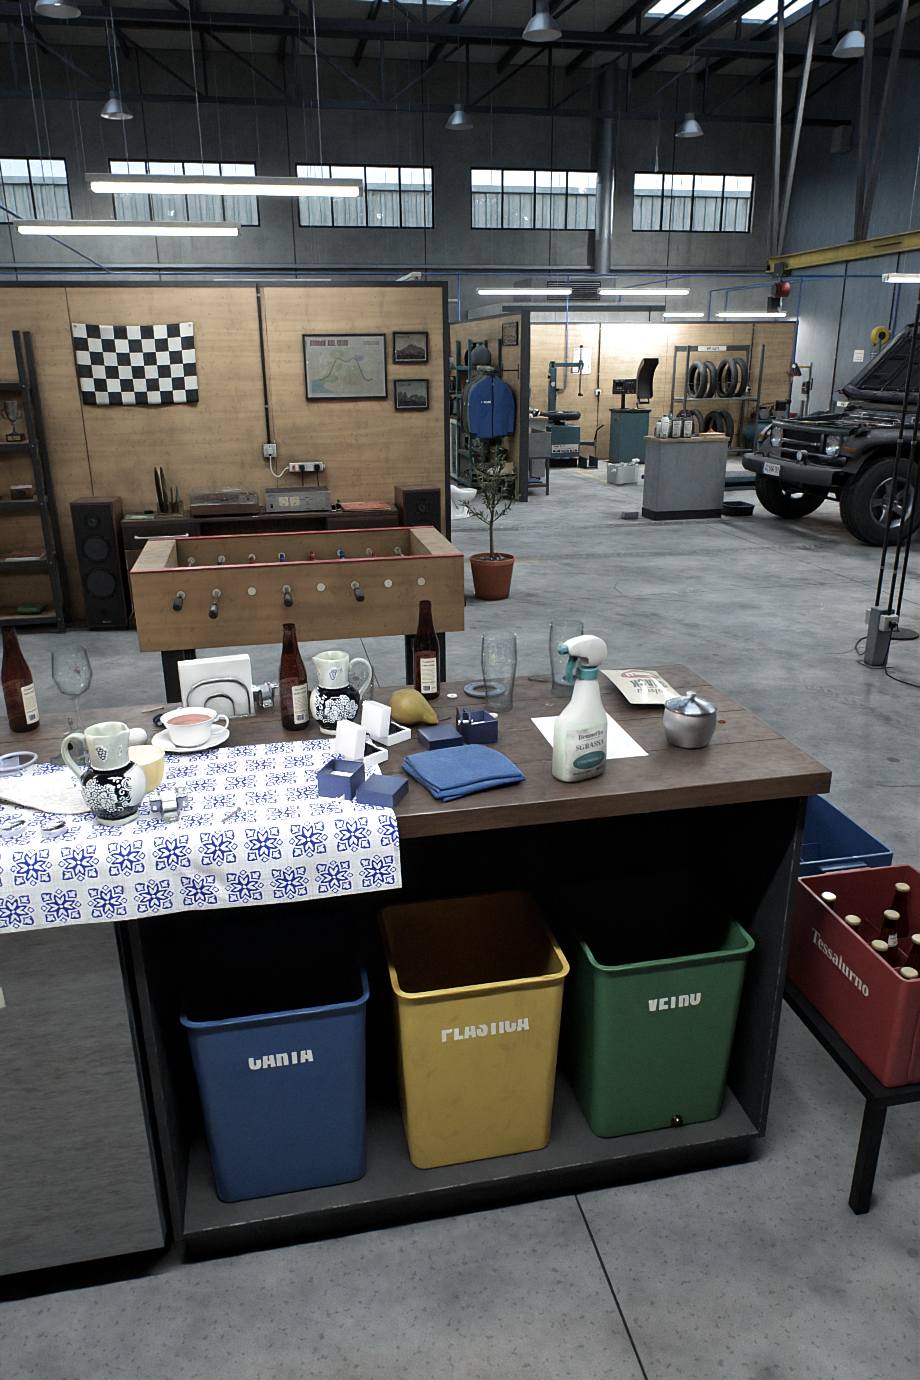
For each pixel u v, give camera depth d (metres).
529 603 6.926
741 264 19.517
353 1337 1.765
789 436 9.462
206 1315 1.808
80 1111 1.694
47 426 6.201
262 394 6.400
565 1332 1.769
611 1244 1.944
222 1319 1.801
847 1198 2.042
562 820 1.660
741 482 12.456
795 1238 1.951
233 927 2.039
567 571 7.922
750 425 16.019
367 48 16.487
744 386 15.442
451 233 18.229
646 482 10.409
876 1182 2.080
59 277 17.163
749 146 18.790
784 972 1.932
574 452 14.982
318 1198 1.918
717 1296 1.833
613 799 1.667
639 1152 2.020
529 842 2.198
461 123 15.373
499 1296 1.839
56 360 6.085
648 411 15.126
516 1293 1.844
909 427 8.616
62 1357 1.734
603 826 2.224
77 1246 1.790
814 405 18.854
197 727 1.838
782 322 15.958
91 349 6.091
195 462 6.457
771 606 6.768
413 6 14.515
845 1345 1.739
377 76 17.123
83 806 1.620
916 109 15.372
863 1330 1.765
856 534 8.735
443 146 17.709
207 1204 1.907
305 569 4.005
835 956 2.048
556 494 12.220
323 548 4.711
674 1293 1.840
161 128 16.724
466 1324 1.786
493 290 14.393
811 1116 2.262
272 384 6.392
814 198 18.307
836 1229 1.970
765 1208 2.021
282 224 17.602
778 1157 2.148
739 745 1.860
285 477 6.607
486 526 10.022
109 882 1.507
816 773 1.736
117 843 1.510
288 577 4.002
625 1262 1.905
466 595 7.177
